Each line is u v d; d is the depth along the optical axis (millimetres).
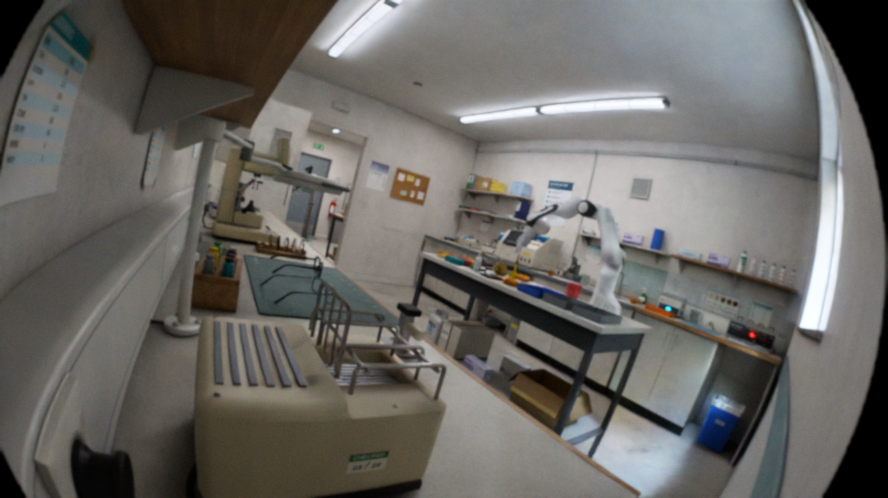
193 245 469
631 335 1722
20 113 115
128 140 457
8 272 147
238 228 1263
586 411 1810
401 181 5430
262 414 205
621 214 3693
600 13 1732
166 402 315
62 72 165
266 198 3970
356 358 271
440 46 2847
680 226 3092
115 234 406
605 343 1570
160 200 899
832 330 340
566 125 3955
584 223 4105
